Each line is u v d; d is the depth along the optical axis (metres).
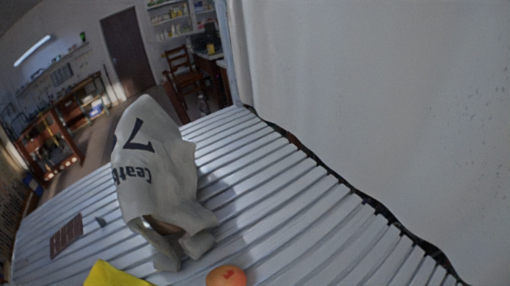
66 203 0.292
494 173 0.093
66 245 0.196
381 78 0.186
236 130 0.481
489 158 0.096
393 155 0.224
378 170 0.255
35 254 0.138
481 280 0.090
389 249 0.221
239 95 0.592
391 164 0.233
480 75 0.085
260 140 0.441
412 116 0.178
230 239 0.269
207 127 0.506
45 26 1.194
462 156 0.128
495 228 0.089
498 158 0.085
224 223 0.292
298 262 0.233
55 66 1.775
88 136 2.363
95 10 1.925
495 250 0.079
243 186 0.339
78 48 2.062
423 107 0.162
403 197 0.230
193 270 0.216
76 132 2.627
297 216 0.294
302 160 0.390
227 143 0.445
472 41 0.079
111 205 0.303
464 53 0.094
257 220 0.290
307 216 0.280
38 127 1.778
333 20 0.200
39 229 0.200
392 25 0.141
